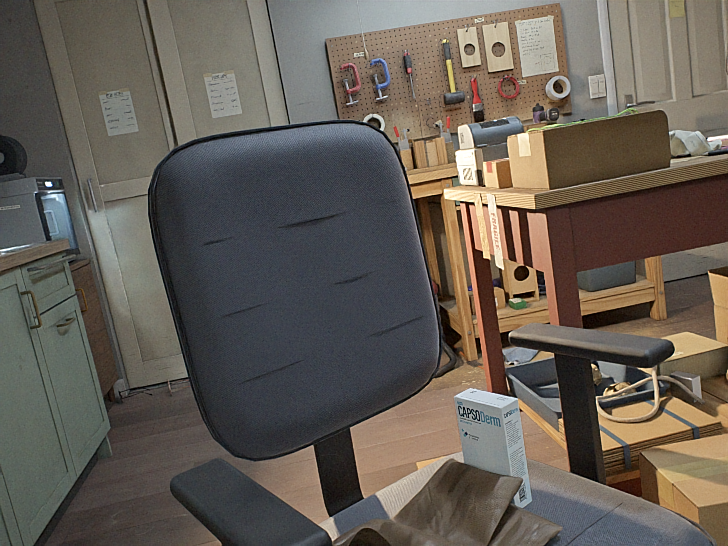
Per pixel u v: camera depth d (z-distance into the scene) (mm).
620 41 3402
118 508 2090
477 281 1653
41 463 1878
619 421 1336
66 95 3122
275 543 538
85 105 3147
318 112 3243
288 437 903
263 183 902
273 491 2020
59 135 3094
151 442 2612
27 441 1817
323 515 1827
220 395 853
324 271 951
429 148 2808
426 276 1066
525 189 1219
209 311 846
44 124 3077
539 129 1219
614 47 3403
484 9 3279
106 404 3227
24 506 1726
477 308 1688
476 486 836
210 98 3186
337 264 964
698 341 1656
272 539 545
